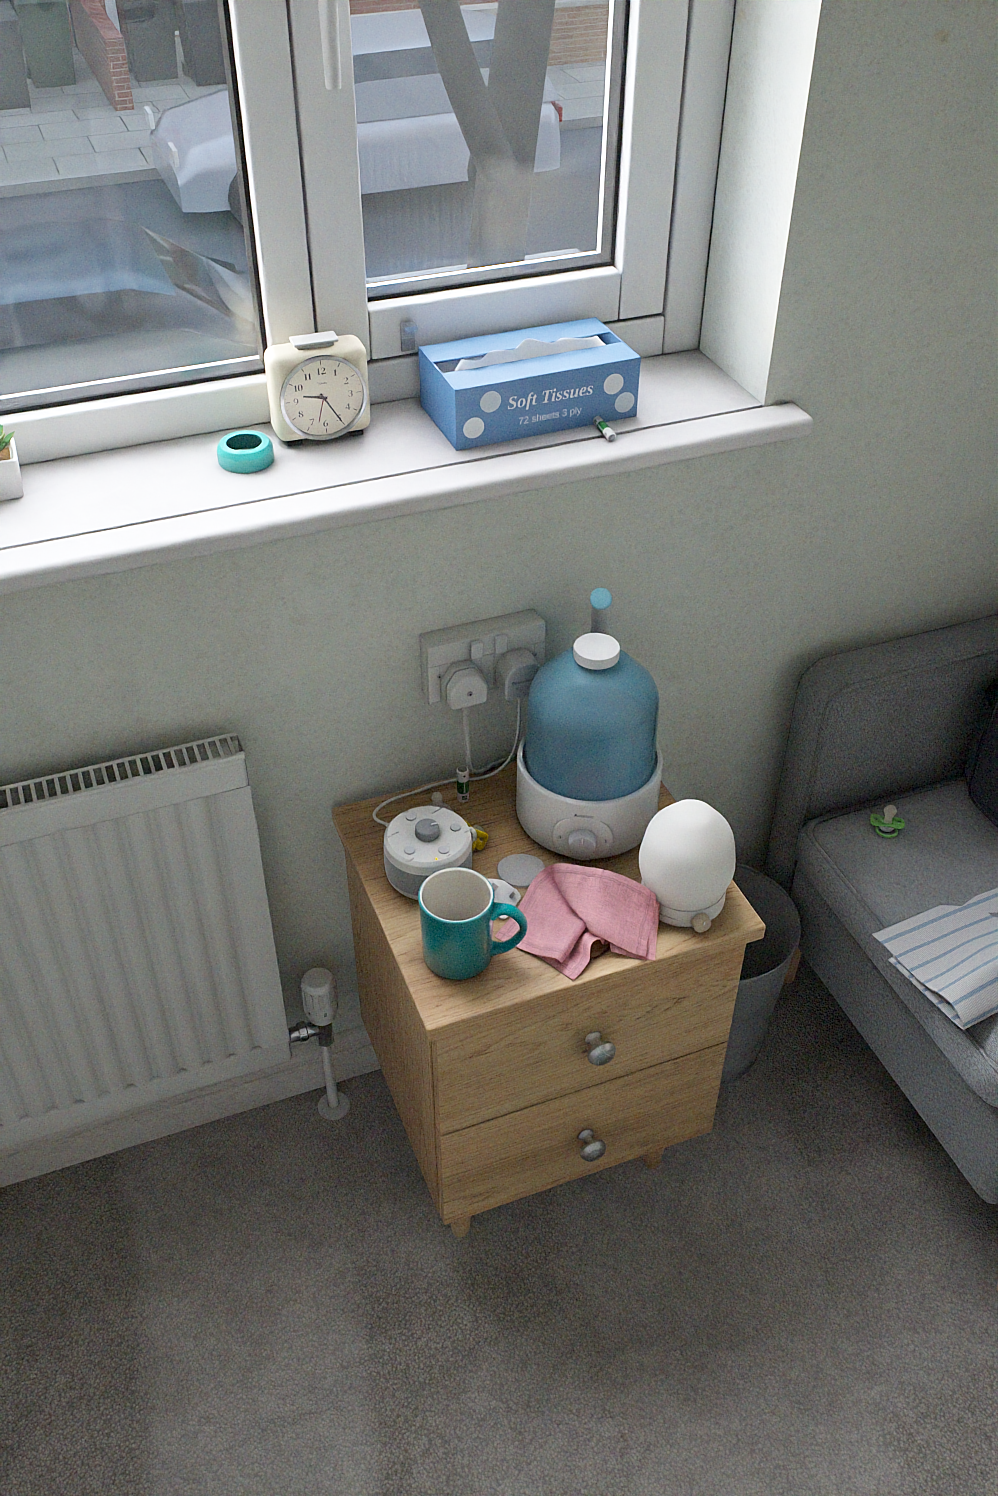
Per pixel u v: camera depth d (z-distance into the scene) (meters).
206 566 1.410
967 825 1.812
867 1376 1.683
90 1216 1.846
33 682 1.420
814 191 1.399
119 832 1.495
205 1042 1.763
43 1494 1.578
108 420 1.438
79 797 1.442
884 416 1.622
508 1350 1.707
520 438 1.483
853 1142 1.935
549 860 1.590
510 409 1.455
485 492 1.420
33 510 1.366
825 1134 1.945
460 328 1.522
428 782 1.720
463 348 1.493
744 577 1.701
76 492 1.393
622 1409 1.652
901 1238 1.823
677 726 1.826
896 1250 1.810
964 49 1.362
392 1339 1.718
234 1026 1.758
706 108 1.467
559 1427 1.636
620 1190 1.877
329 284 1.435
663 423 1.511
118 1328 1.728
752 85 1.416
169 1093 1.792
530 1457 1.610
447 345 1.498
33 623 1.377
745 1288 1.770
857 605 1.808
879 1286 1.772
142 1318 1.738
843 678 1.748
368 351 1.499
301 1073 1.967
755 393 1.557
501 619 1.587
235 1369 1.688
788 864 1.947
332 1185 1.882
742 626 1.753
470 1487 1.585
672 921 1.502
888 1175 1.895
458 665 1.564
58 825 1.452
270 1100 1.980
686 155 1.492
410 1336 1.721
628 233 1.525
